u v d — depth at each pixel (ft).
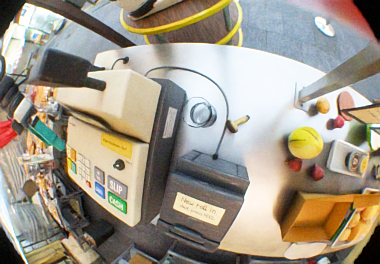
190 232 0.737
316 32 2.616
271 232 0.971
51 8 0.547
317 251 0.614
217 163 0.950
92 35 6.198
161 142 0.993
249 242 1.040
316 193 0.819
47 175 4.451
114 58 1.485
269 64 0.958
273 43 3.314
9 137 4.299
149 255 5.259
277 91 0.954
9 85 0.273
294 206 0.829
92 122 0.823
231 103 1.081
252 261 3.206
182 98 1.150
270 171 0.995
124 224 5.569
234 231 1.092
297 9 2.708
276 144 0.976
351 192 0.643
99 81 0.574
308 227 0.810
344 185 0.701
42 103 4.574
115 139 0.859
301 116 0.895
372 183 0.465
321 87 0.531
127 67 1.407
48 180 4.489
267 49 3.406
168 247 4.814
